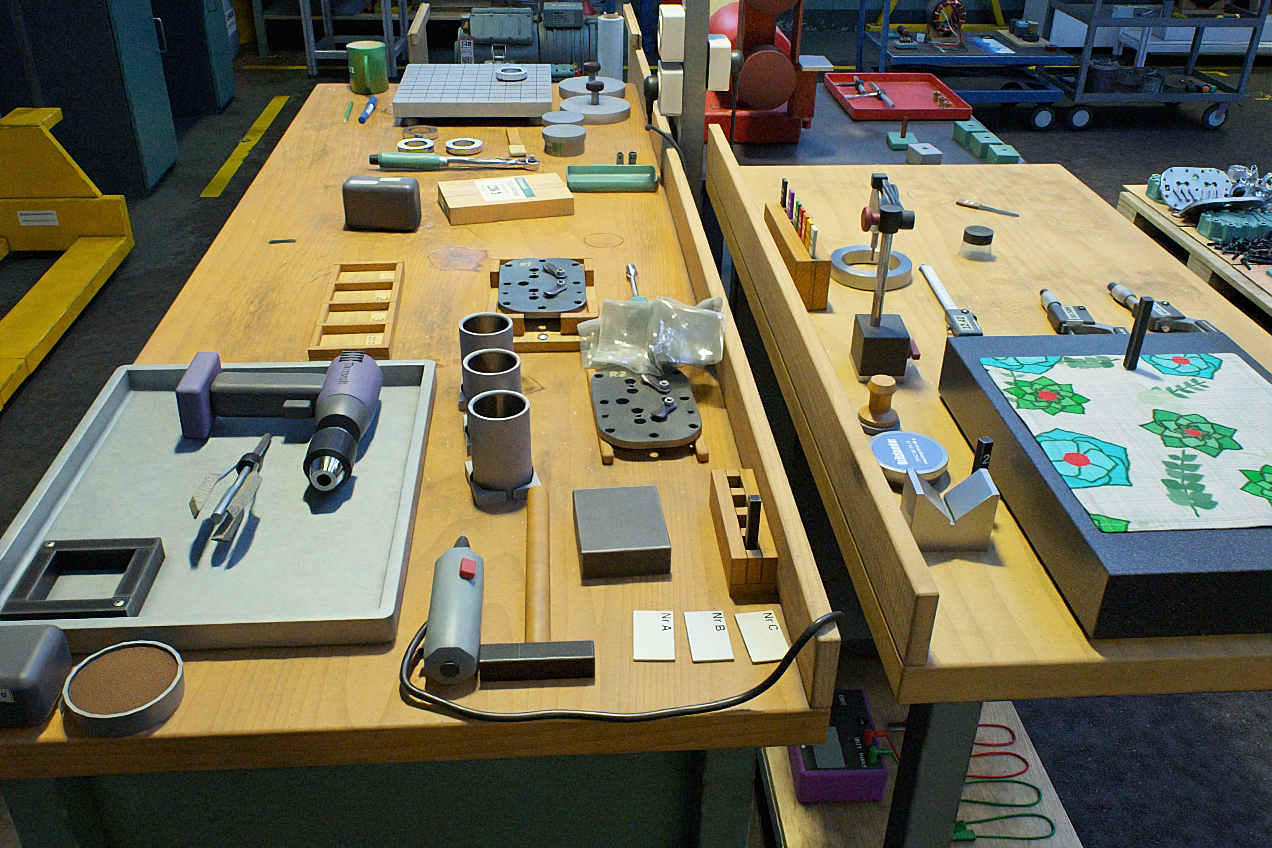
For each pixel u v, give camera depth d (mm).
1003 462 1046
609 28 4140
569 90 2353
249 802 1005
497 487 1105
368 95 2376
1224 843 1833
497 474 1097
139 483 1119
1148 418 1044
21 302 3302
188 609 959
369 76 2359
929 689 875
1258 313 3589
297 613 917
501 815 1037
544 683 896
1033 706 2090
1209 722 2063
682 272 1603
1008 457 1034
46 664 845
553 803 1034
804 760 1622
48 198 3686
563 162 2017
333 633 919
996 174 1874
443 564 963
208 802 1002
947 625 903
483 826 1043
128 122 4178
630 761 1014
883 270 1207
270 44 6519
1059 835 1595
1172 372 1127
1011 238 1627
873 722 1693
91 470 1138
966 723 953
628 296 1530
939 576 957
